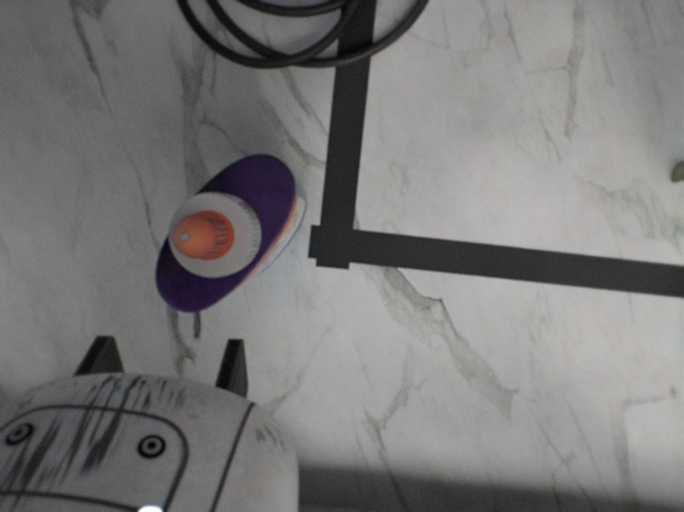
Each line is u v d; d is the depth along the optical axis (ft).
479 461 0.957
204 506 0.293
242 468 0.325
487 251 0.934
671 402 0.961
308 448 0.947
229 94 0.905
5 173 0.902
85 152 0.904
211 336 0.929
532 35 0.914
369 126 0.915
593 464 0.964
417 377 0.944
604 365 0.953
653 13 0.917
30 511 0.270
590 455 0.962
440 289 0.936
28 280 0.914
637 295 0.947
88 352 0.439
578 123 0.925
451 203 0.927
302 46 0.904
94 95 0.899
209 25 0.897
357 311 0.934
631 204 0.936
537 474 0.962
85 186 0.908
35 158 0.902
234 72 0.903
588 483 0.966
